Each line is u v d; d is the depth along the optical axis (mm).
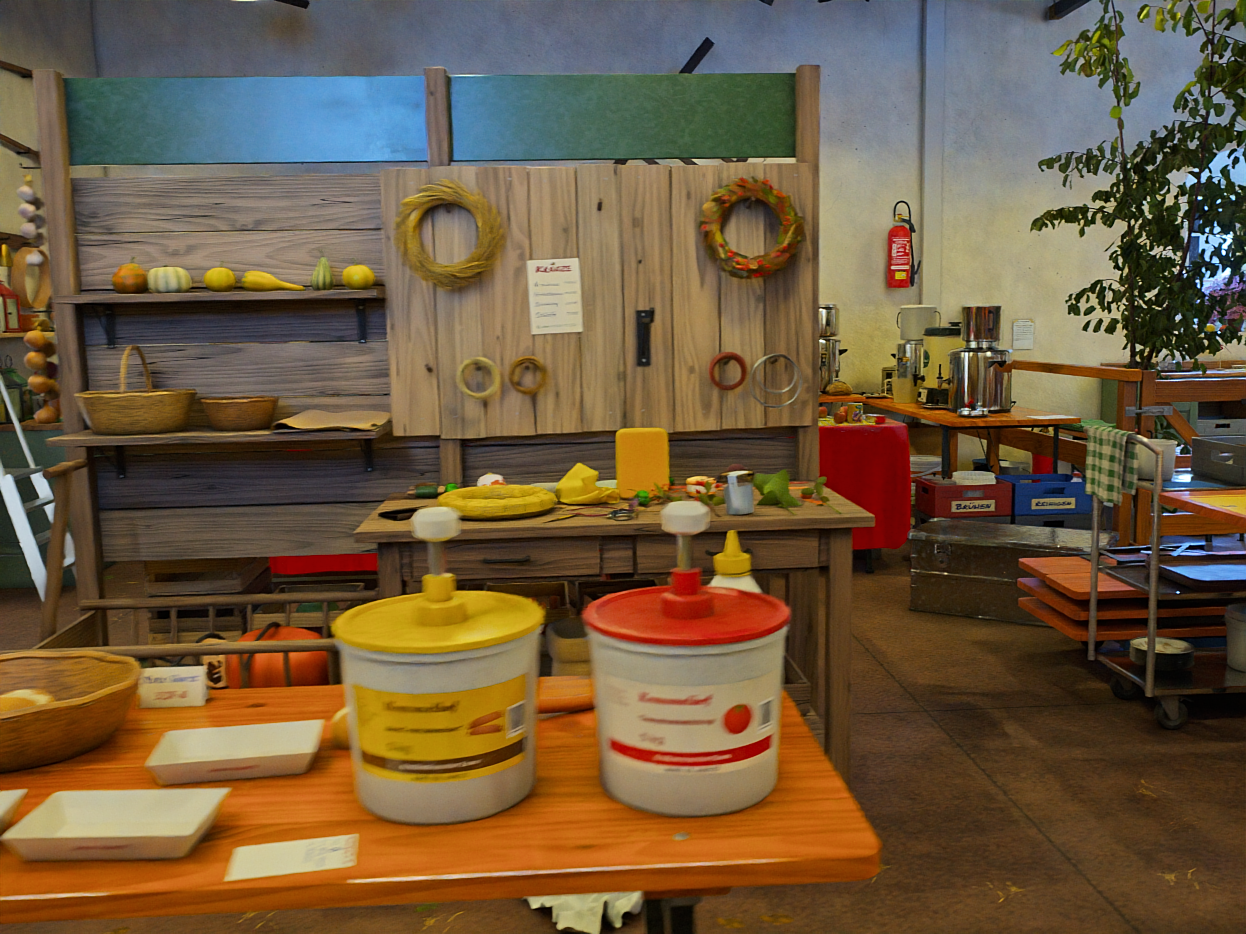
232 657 2886
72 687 1541
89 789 1298
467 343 3206
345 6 7505
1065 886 2531
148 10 7431
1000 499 5636
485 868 1091
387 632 1209
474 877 1080
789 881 1101
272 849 1138
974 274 7984
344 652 1210
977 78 7820
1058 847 2716
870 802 2987
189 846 1126
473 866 1096
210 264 3204
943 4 7668
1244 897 2468
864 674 4053
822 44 7730
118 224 3174
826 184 7839
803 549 2720
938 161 7803
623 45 7646
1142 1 7831
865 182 7856
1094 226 8000
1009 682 3933
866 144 7828
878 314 7984
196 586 3598
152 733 1473
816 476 3336
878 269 7940
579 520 2707
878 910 2445
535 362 3168
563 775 1311
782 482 2895
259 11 7469
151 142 3153
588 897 2461
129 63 7457
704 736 1174
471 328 3201
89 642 3089
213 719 1522
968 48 7793
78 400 3020
